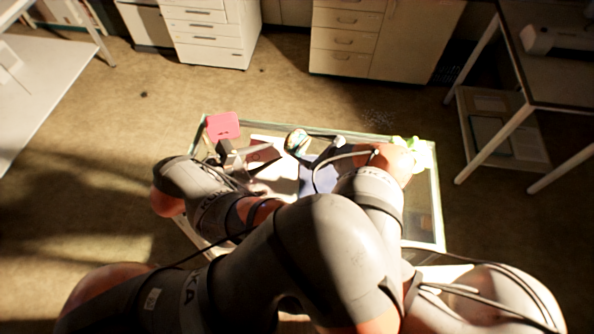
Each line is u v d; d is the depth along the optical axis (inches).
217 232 26.39
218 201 27.43
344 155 27.54
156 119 97.68
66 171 87.39
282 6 113.10
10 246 75.93
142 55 113.77
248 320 15.33
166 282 18.00
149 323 16.90
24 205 81.77
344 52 95.44
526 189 85.37
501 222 80.19
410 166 27.22
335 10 84.35
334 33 90.39
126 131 95.08
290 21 117.78
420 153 43.31
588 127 97.24
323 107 100.82
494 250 76.29
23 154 90.34
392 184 21.94
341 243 13.67
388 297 14.33
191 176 30.02
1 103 88.87
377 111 100.07
